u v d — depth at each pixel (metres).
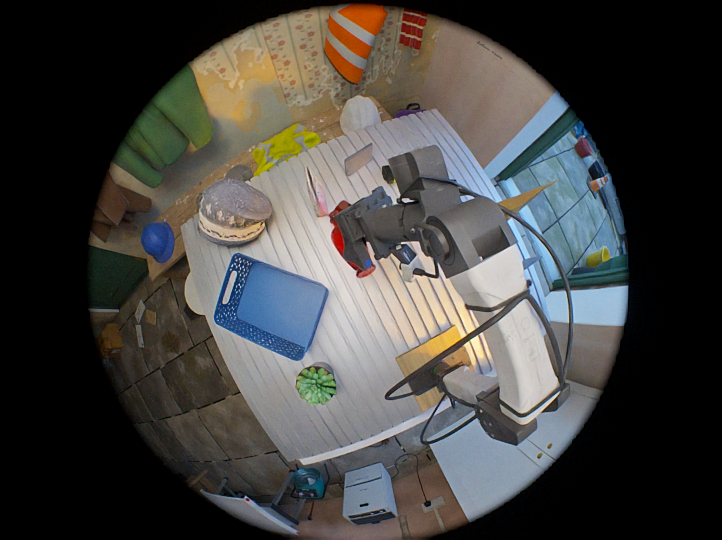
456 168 0.669
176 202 0.979
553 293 1.340
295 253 0.632
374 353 0.607
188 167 0.844
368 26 0.405
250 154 1.000
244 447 1.280
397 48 0.705
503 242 0.183
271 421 0.584
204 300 0.619
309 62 0.656
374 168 0.657
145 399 1.284
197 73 0.393
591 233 1.452
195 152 0.793
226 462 1.255
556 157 1.531
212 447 1.267
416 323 0.615
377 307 0.619
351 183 0.653
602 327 0.602
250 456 1.276
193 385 1.324
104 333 1.076
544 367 0.154
